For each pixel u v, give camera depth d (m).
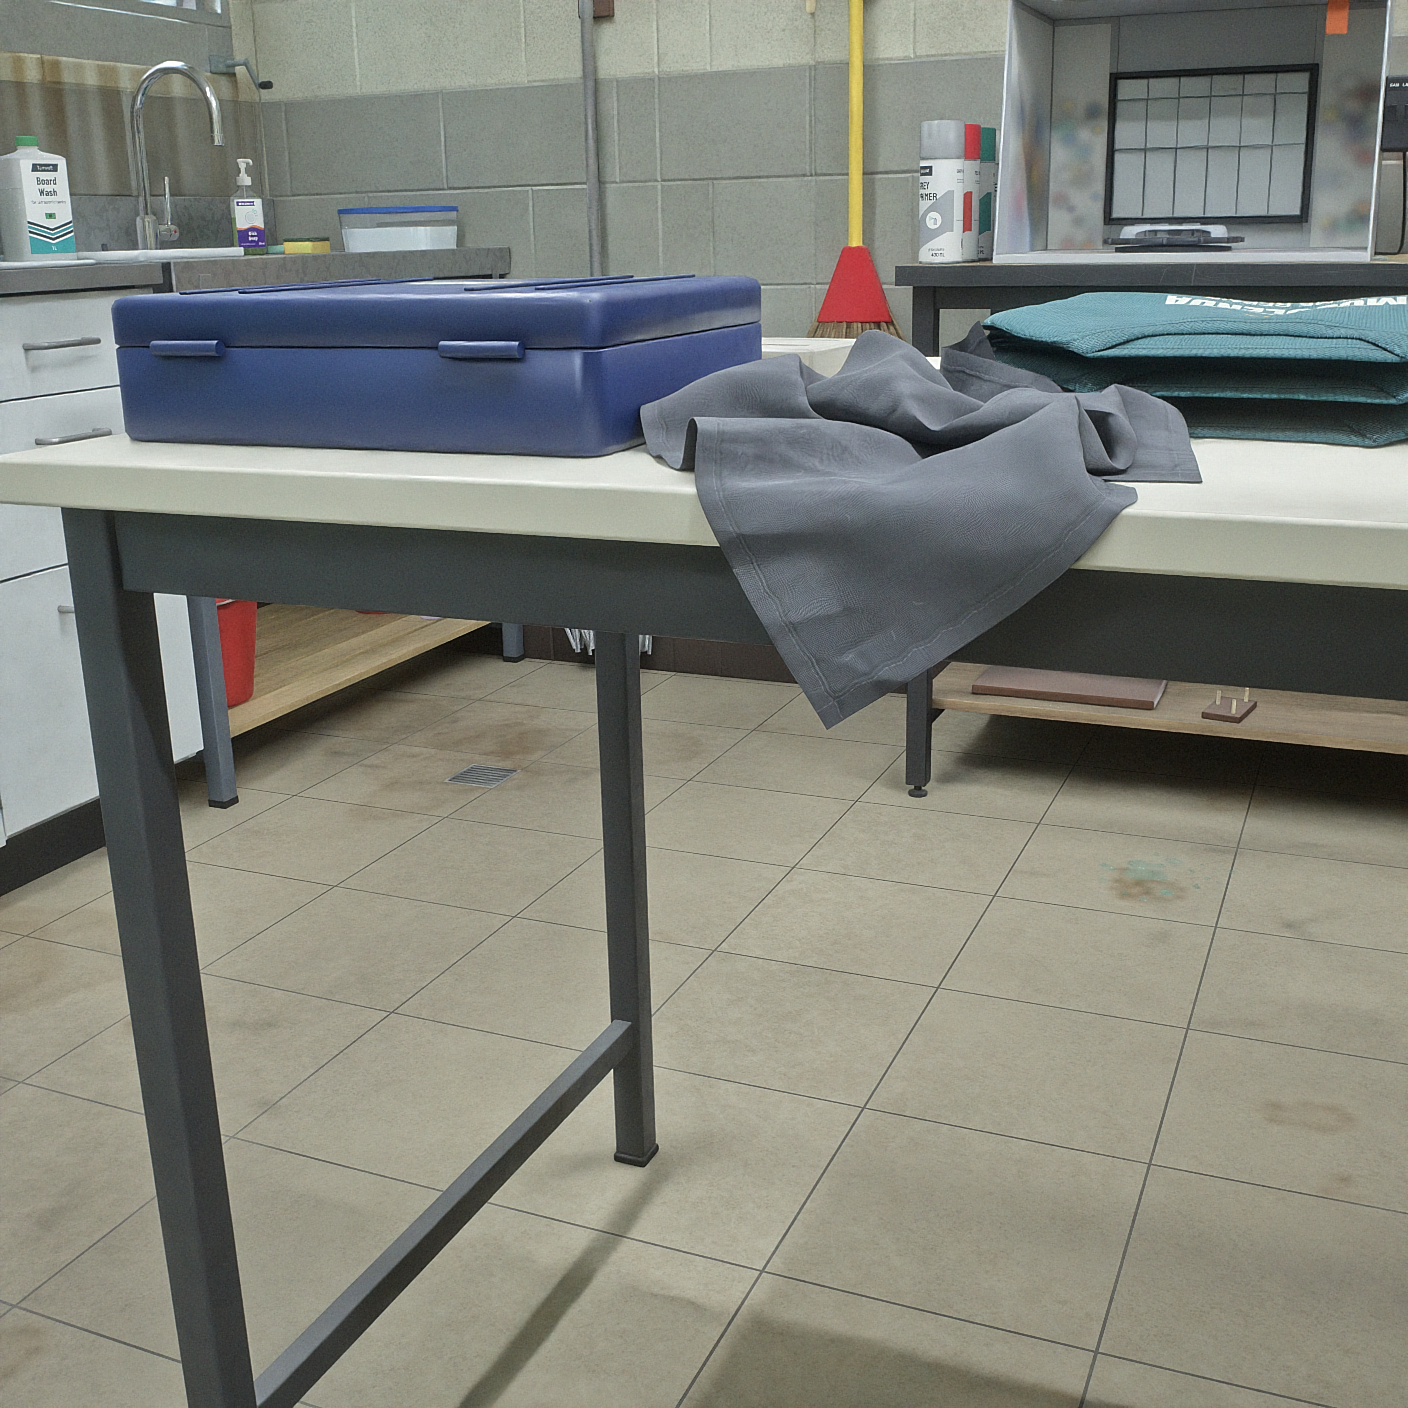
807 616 0.651
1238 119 2.459
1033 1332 1.337
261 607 3.523
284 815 2.588
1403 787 2.599
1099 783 2.652
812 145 2.957
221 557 0.818
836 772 2.735
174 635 2.482
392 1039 1.857
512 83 3.164
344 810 2.605
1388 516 0.574
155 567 0.838
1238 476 0.670
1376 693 0.609
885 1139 1.631
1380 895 2.186
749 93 2.977
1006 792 2.620
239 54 3.330
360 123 3.322
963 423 0.705
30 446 2.178
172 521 0.825
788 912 2.180
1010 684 2.605
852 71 2.825
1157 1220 1.485
